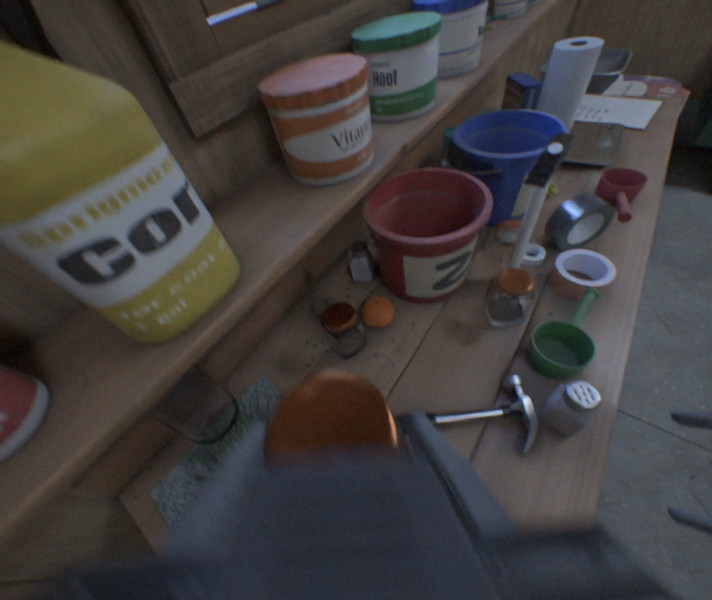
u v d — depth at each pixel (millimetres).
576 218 614
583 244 685
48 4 282
